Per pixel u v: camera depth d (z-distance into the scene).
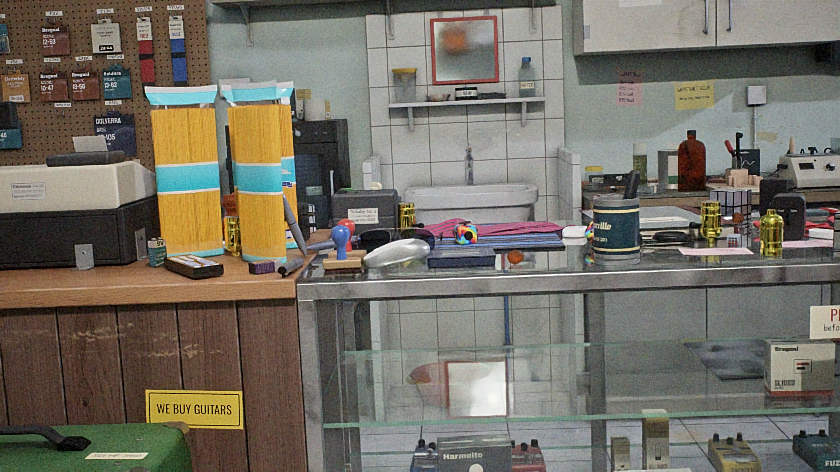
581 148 3.811
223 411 1.486
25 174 1.633
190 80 3.800
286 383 1.477
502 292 1.446
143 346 1.476
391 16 3.750
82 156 1.636
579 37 3.559
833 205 3.246
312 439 1.488
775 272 1.428
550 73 3.765
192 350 1.474
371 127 3.818
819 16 3.408
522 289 1.444
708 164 3.804
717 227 1.589
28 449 1.327
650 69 3.758
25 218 1.633
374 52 3.776
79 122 3.838
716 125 3.781
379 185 1.810
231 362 1.475
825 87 3.747
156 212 1.808
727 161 3.800
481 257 1.483
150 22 3.756
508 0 3.738
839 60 3.584
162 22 3.771
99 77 3.810
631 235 1.476
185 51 3.785
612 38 3.442
